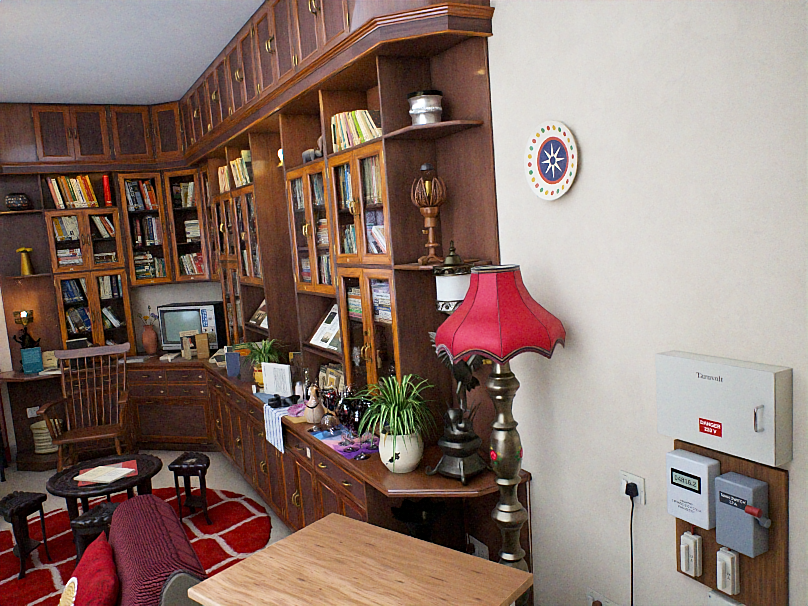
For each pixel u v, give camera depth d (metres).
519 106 2.433
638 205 2.006
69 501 3.813
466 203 2.795
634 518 2.180
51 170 5.667
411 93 2.697
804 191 1.565
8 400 5.975
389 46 2.668
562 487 2.485
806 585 1.680
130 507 2.528
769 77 1.604
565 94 2.219
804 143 1.551
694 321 1.881
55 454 5.859
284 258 4.723
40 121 5.611
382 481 2.670
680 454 1.905
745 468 1.772
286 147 3.986
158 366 5.853
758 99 1.635
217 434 5.671
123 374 5.948
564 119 2.238
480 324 2.140
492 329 2.107
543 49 2.285
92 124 5.800
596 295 2.208
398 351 2.963
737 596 1.842
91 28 3.836
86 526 3.514
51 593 3.613
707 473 1.813
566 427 2.424
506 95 2.491
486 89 2.571
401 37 2.474
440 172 2.944
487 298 2.192
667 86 1.863
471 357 2.620
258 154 4.582
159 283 6.266
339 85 3.306
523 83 2.398
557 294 2.378
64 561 3.979
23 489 5.292
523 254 2.519
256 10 3.743
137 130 5.976
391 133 2.763
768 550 1.741
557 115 2.265
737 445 1.722
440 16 2.425
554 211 2.338
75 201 5.897
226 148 5.135
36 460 5.727
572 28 2.153
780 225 1.626
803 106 1.542
